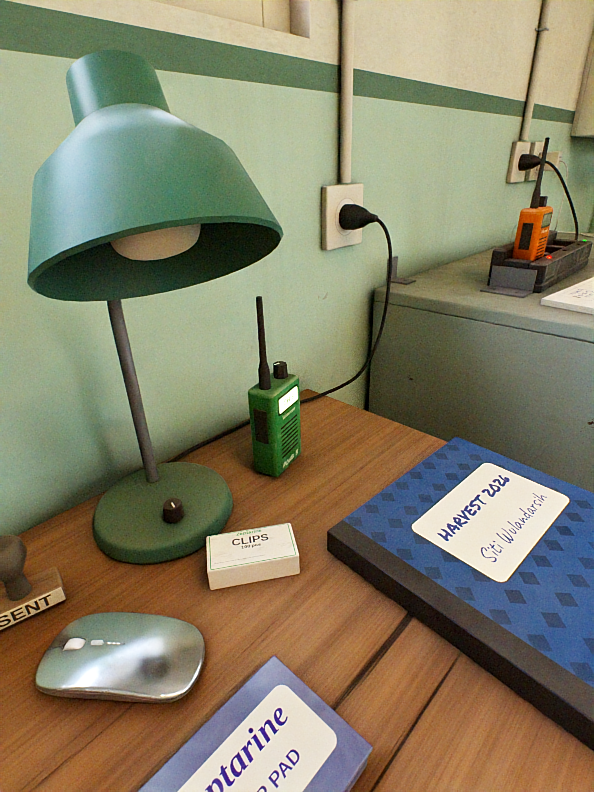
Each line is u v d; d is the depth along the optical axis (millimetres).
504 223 1110
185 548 397
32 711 289
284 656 317
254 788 236
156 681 287
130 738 274
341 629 334
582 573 344
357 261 720
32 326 400
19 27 334
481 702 286
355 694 293
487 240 1065
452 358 700
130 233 172
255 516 445
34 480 442
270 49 494
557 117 1161
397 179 734
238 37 462
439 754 262
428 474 458
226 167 199
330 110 584
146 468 452
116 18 378
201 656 308
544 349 602
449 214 894
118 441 498
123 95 206
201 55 440
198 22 429
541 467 663
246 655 318
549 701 272
